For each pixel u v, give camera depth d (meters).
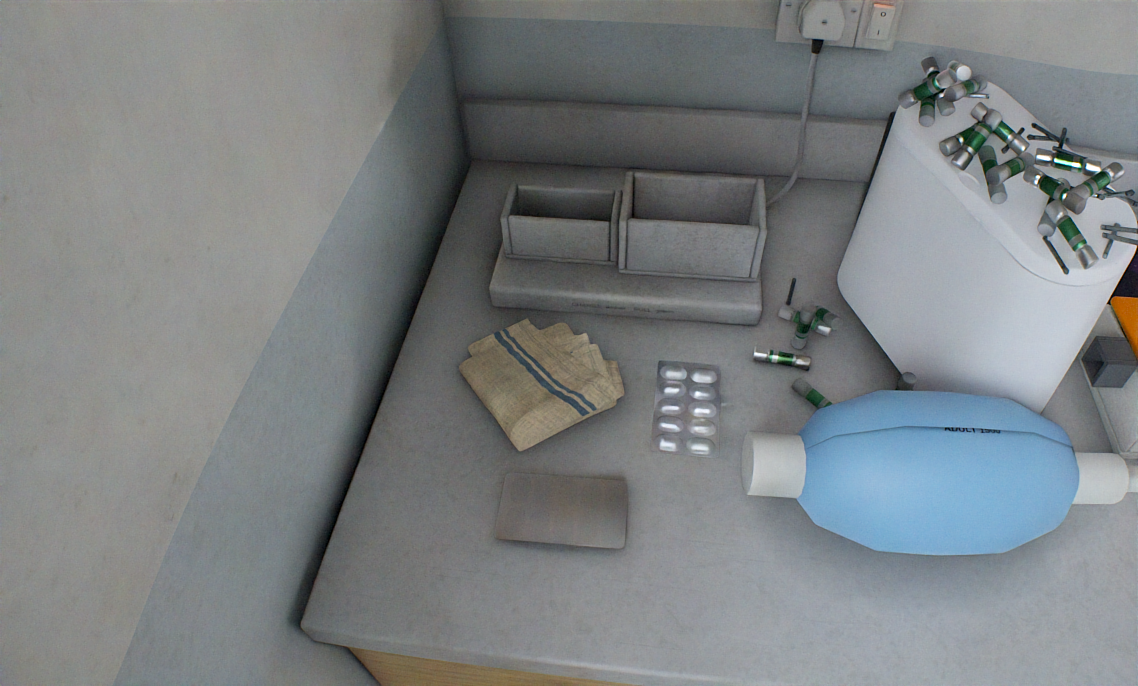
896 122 0.605
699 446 0.632
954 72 0.559
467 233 0.834
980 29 0.729
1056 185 0.485
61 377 0.300
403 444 0.646
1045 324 0.508
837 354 0.704
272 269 0.489
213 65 0.396
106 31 0.303
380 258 0.678
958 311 0.576
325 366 0.582
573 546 0.579
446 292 0.771
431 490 0.615
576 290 0.727
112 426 0.339
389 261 0.702
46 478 0.292
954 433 0.495
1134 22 0.692
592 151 0.895
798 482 0.524
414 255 0.771
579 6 0.779
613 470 0.624
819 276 0.776
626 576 0.562
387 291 0.702
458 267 0.796
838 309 0.743
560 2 0.778
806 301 0.752
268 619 0.512
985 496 0.482
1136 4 0.679
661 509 0.599
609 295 0.723
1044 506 0.488
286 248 0.506
